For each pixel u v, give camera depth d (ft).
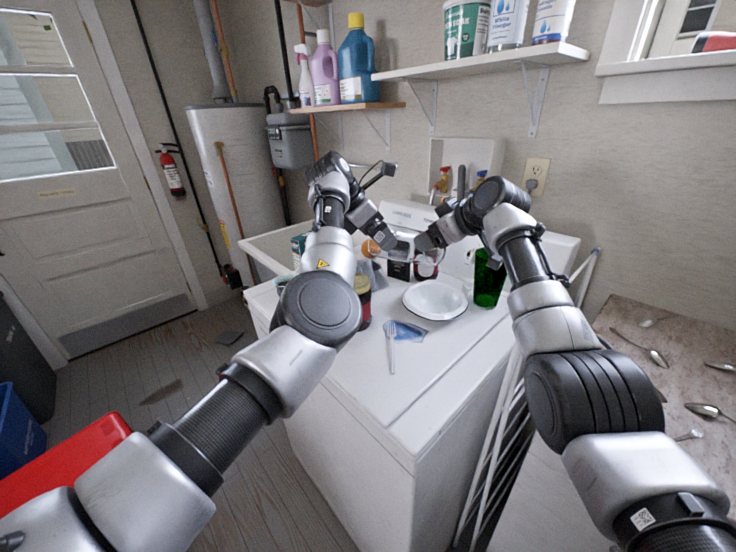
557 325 1.047
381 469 1.901
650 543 0.617
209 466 0.702
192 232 7.157
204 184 6.980
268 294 2.842
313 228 1.350
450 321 2.362
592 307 3.000
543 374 0.947
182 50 5.879
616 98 2.281
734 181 2.018
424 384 1.828
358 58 3.392
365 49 3.398
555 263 2.440
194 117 5.314
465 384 1.822
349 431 2.097
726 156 2.005
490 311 2.455
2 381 4.467
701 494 0.632
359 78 3.416
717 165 2.050
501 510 3.697
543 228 1.326
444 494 2.229
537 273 1.234
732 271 2.179
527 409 4.089
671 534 0.599
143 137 5.894
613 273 2.757
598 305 2.951
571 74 2.463
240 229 6.085
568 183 2.767
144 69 5.598
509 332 2.225
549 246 2.472
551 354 0.997
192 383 5.728
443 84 3.312
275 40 5.297
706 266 2.274
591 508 0.725
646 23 2.055
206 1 4.966
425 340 2.179
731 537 0.583
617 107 2.328
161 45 5.643
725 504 0.641
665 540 0.599
